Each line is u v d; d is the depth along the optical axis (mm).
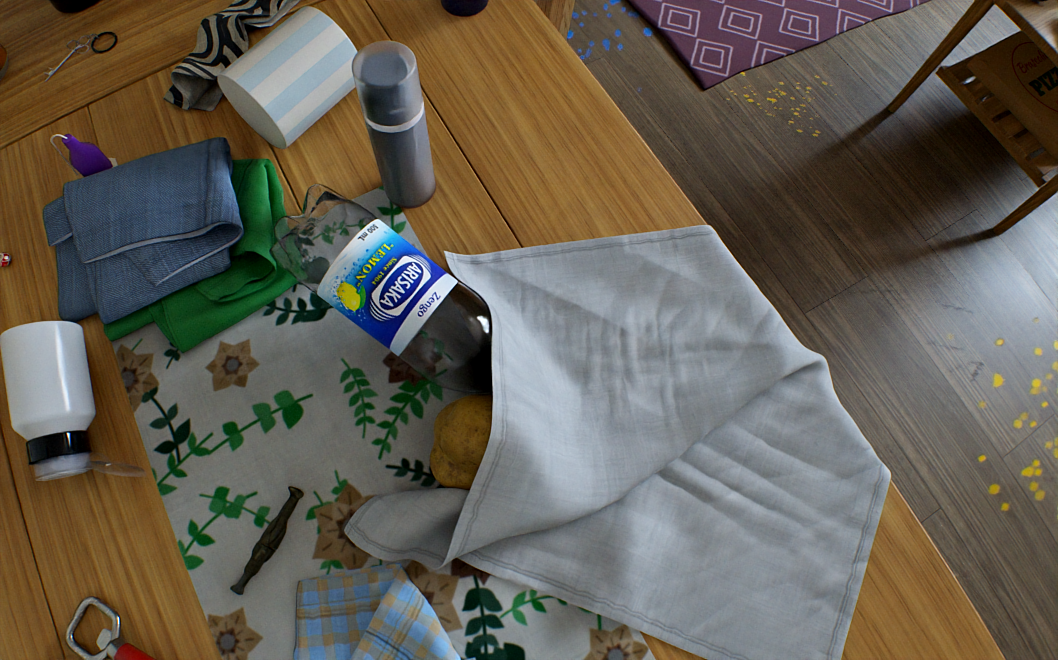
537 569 425
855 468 449
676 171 1416
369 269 406
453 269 488
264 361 481
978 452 1181
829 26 1574
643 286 503
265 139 554
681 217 527
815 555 428
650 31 1571
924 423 1204
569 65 587
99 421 464
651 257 512
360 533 417
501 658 406
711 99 1492
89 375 453
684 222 525
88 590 419
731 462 452
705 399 458
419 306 410
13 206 535
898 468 1172
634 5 1591
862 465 449
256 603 417
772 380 454
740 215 1375
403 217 526
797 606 415
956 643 404
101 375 477
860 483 445
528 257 512
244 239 492
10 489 443
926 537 431
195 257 486
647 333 488
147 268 481
